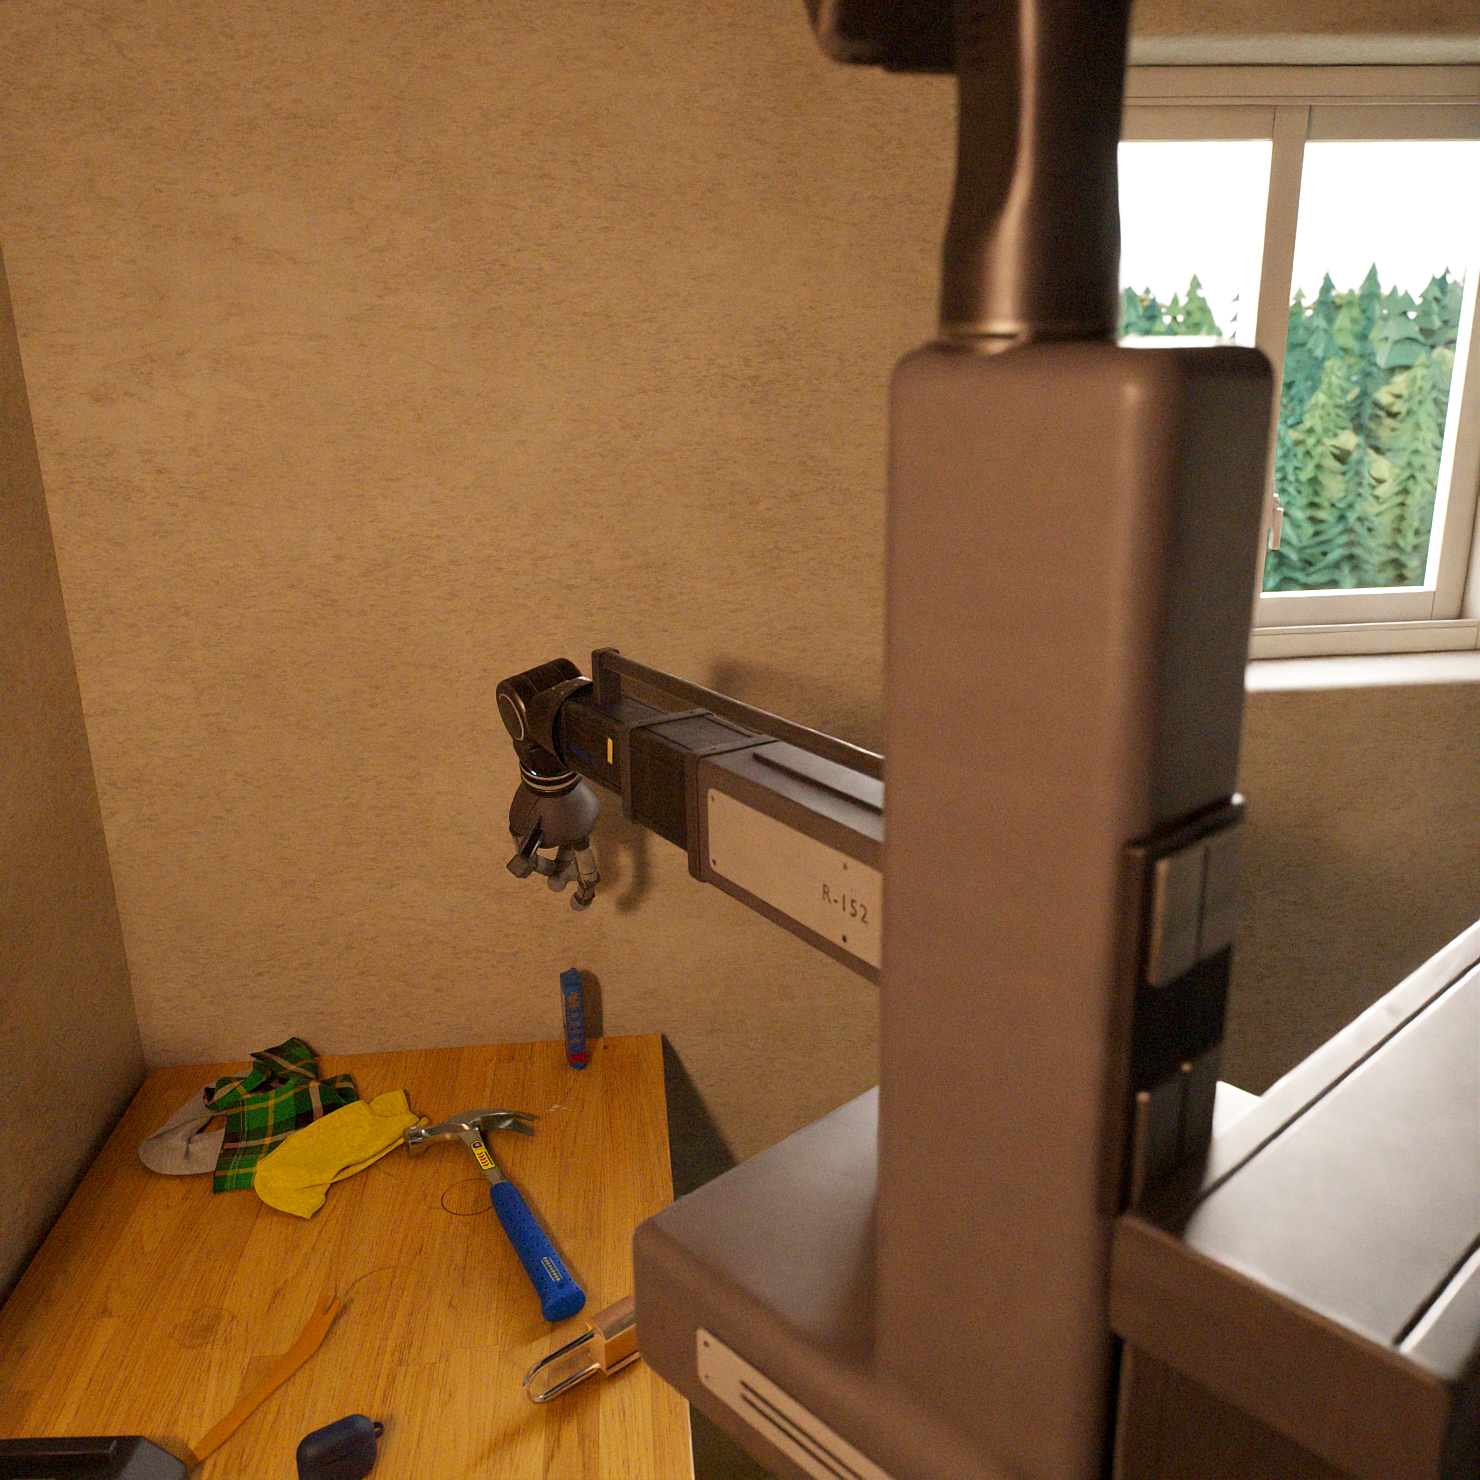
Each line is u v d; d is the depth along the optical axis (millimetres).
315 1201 1298
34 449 1359
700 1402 657
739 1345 619
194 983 1556
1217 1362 424
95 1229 1275
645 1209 1288
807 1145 737
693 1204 689
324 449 1393
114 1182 1346
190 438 1377
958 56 429
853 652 1516
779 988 1635
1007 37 398
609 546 1453
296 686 1464
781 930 1611
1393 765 1627
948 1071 491
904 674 464
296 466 1395
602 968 1603
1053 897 436
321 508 1411
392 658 1466
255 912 1538
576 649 1483
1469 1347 382
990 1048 472
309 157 1310
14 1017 1257
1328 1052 537
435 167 1324
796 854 819
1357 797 1635
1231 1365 420
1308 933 1686
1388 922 1693
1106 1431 490
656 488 1439
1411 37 1386
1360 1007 1727
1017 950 453
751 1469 1854
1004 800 443
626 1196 1308
